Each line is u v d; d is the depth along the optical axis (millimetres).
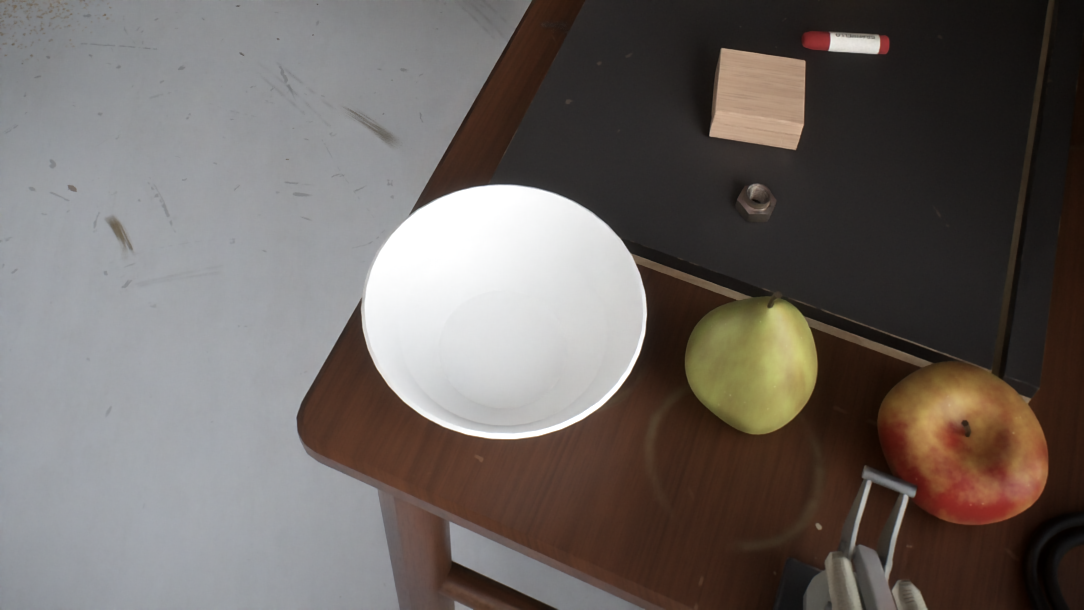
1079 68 745
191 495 1278
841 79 713
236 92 1669
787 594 525
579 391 570
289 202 1540
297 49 1724
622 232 640
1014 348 591
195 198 1545
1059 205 650
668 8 755
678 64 722
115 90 1673
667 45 733
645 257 641
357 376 604
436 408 550
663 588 533
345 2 1790
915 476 527
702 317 626
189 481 1289
